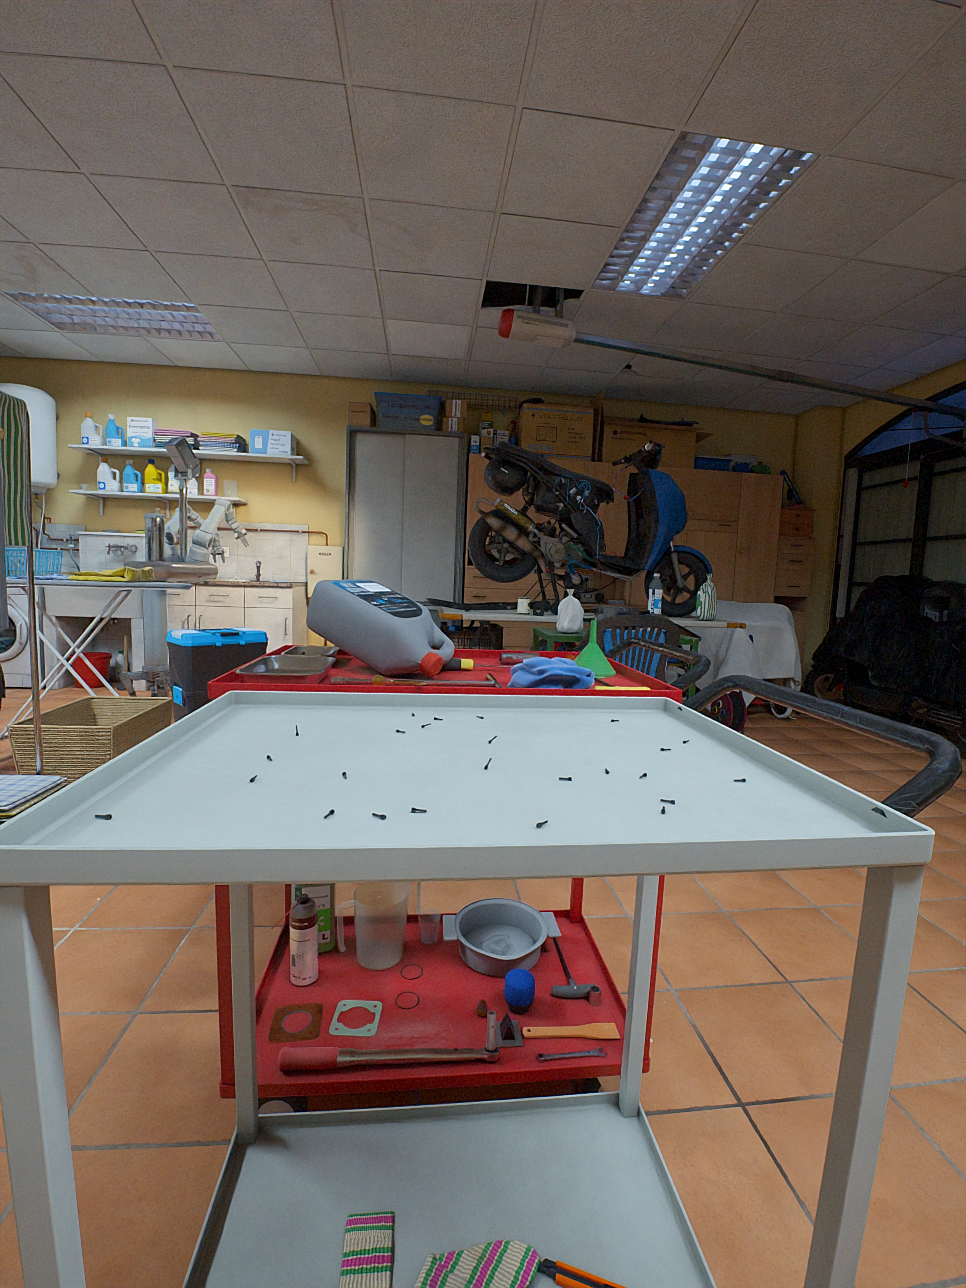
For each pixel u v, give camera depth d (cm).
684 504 364.2
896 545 446.7
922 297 304.5
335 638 104.8
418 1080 89.9
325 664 101.3
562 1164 78.5
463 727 69.1
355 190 240.5
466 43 169.7
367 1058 93.2
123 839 36.9
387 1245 66.9
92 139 212.1
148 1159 87.5
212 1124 94.2
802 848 36.7
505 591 470.6
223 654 300.8
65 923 146.4
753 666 399.1
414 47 171.6
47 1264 34.3
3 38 168.2
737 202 240.0
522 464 343.4
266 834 38.7
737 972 138.9
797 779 52.5
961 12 150.2
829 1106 101.8
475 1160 78.7
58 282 324.6
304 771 51.4
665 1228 70.4
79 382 453.5
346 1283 62.9
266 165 226.1
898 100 180.8
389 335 389.5
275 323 375.5
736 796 49.3
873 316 329.6
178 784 46.9
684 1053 113.6
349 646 103.3
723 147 211.3
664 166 231.0
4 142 213.1
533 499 372.2
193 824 39.7
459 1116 85.3
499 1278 64.1
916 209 234.7
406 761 55.5
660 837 40.7
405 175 230.3
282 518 483.8
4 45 170.7
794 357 395.6
